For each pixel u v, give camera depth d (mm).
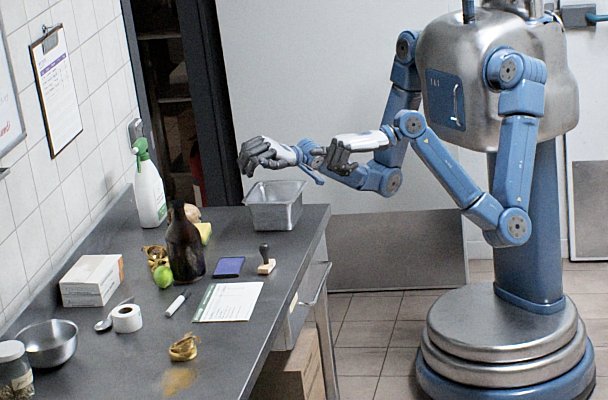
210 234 3719
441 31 3962
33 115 3350
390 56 4865
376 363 4726
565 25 4876
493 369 4173
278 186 3786
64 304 3384
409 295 5208
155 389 2926
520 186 3713
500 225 3663
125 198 3892
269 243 3618
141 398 2895
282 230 3683
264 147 3842
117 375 3008
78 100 3641
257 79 4983
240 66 4973
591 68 4955
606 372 4475
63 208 3518
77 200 3613
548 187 4164
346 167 3550
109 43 3883
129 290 3438
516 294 4399
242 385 2895
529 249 4269
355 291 5301
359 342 4890
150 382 2959
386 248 5182
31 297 3256
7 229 3186
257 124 5057
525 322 4293
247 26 4905
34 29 3372
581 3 4864
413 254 5174
